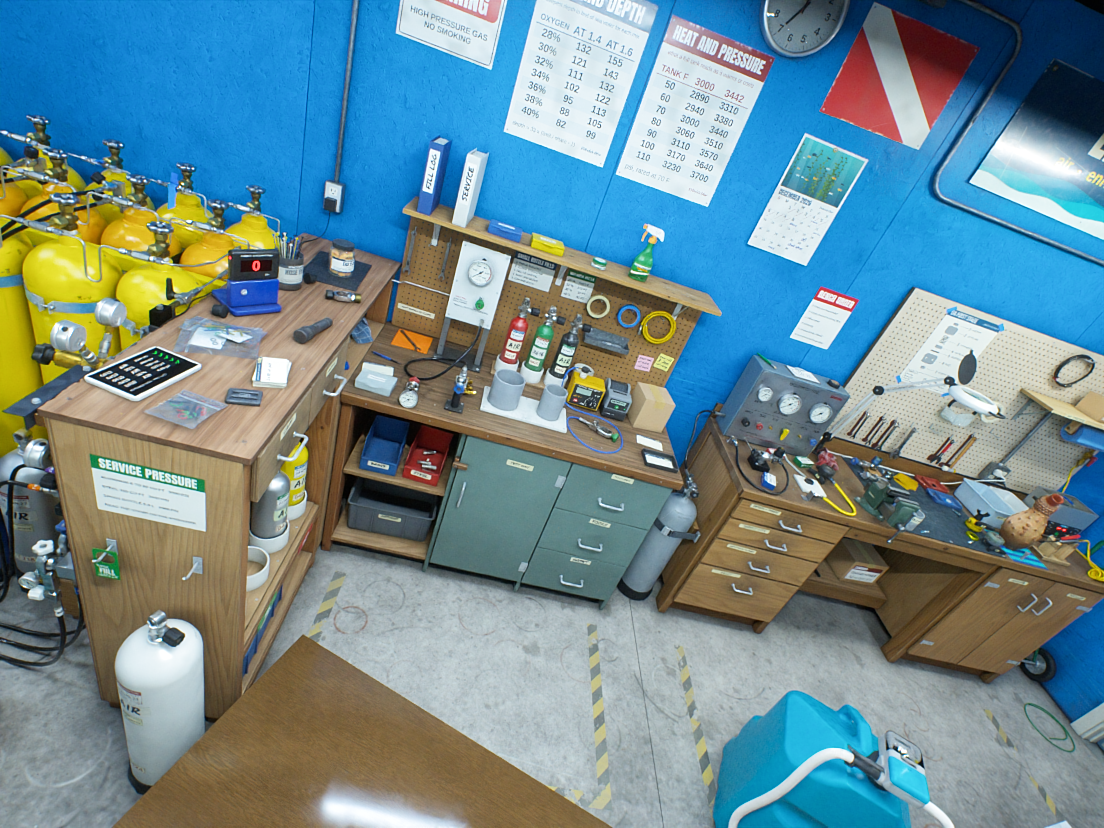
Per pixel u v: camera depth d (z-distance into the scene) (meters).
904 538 2.513
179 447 1.182
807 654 2.925
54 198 1.520
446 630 2.354
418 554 2.514
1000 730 2.922
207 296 1.686
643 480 2.230
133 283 1.598
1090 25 1.977
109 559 1.369
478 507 2.325
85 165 2.208
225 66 2.030
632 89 2.076
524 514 2.348
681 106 2.105
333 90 2.073
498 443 2.146
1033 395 2.694
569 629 2.564
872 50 2.011
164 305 1.512
